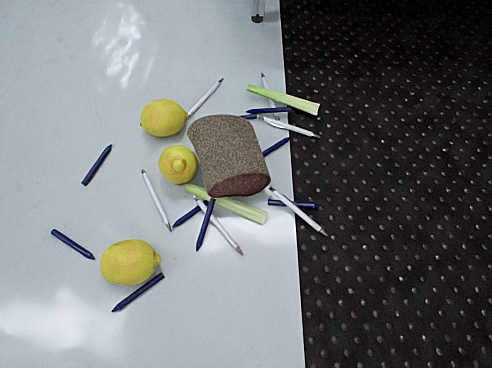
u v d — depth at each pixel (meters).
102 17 0.834
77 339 0.518
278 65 0.788
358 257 0.591
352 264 0.586
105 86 0.738
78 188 0.629
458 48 0.837
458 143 0.709
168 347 0.519
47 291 0.547
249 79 0.765
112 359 0.508
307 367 0.513
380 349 0.528
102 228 0.598
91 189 0.629
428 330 0.544
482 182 0.670
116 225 0.601
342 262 0.587
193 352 0.518
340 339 0.532
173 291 0.556
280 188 0.648
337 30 0.846
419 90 0.770
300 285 0.567
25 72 0.746
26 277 0.555
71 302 0.541
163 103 0.637
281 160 0.675
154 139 0.684
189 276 0.568
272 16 0.862
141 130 0.692
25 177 0.634
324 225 0.615
